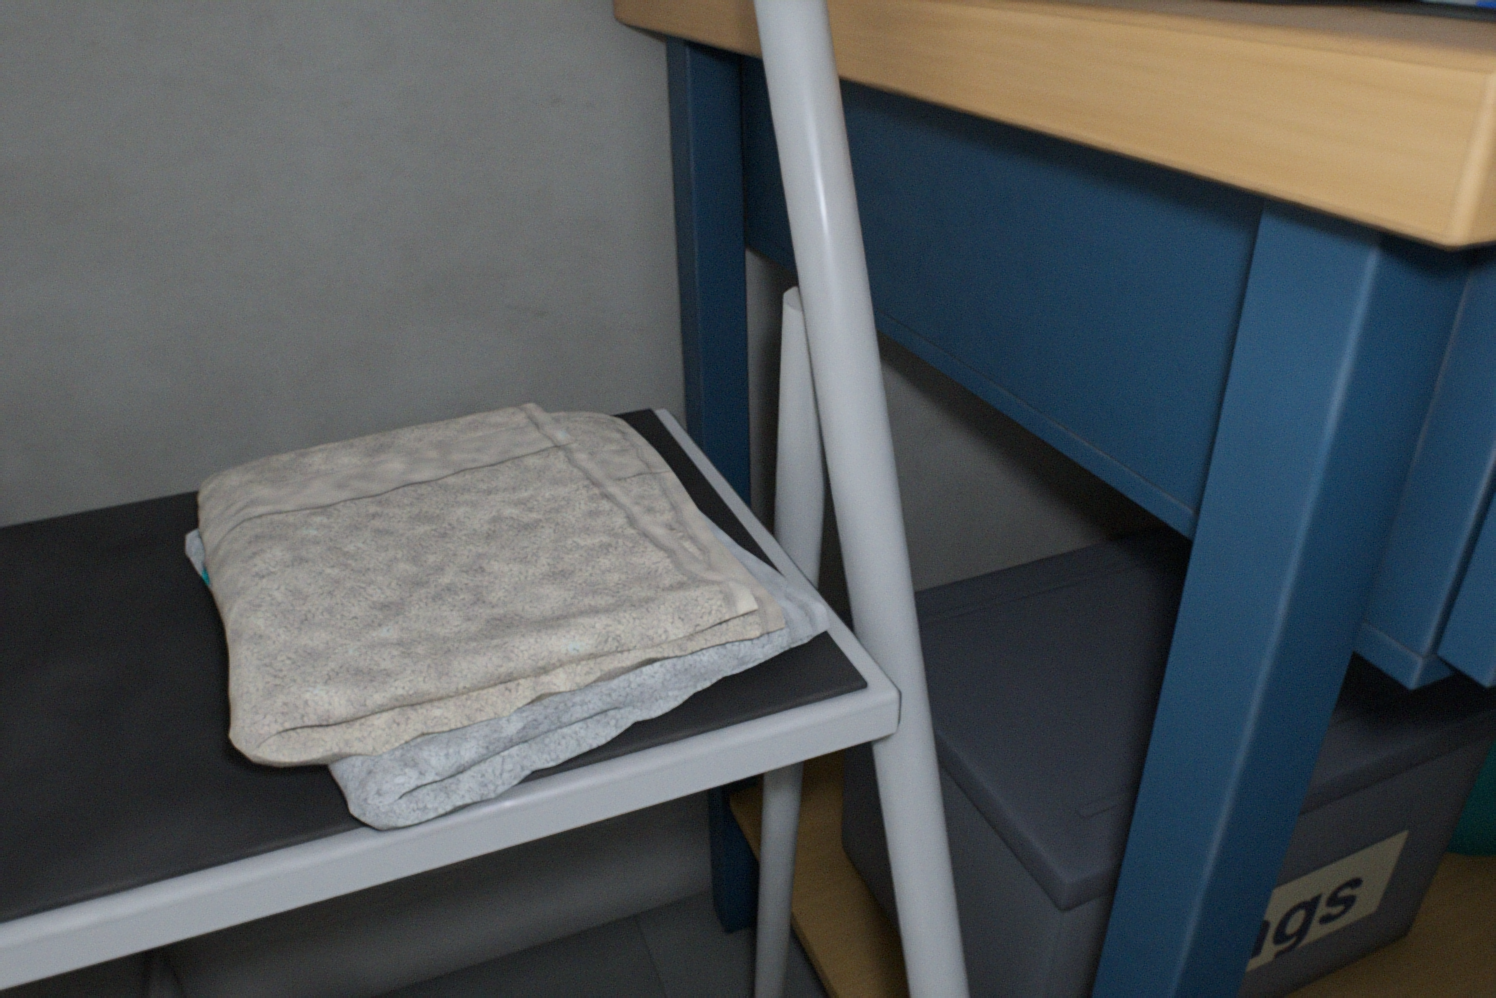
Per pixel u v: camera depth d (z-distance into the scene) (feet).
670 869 3.630
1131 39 0.891
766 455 3.073
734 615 1.109
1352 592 1.021
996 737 2.251
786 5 1.141
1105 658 2.476
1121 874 1.323
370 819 0.962
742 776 1.138
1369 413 0.908
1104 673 2.428
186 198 2.230
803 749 1.154
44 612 1.328
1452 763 2.330
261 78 2.182
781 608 1.206
